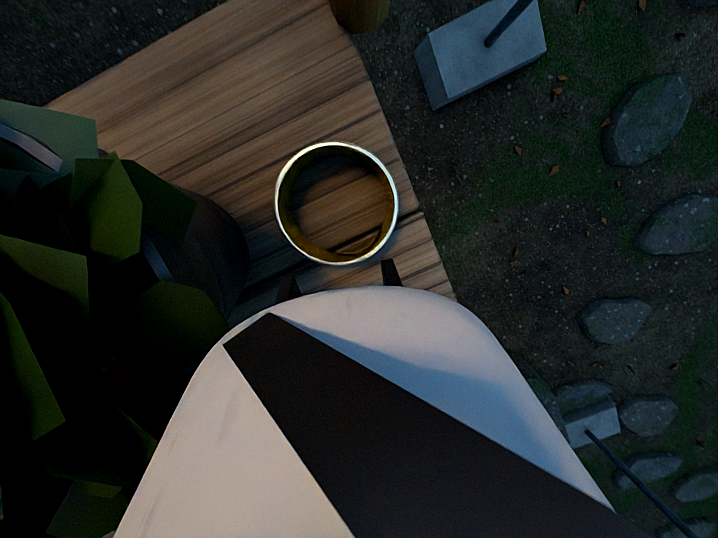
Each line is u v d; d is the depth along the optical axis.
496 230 1.340
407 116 1.155
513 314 1.501
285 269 0.176
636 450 1.917
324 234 0.169
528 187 1.279
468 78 1.038
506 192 1.282
